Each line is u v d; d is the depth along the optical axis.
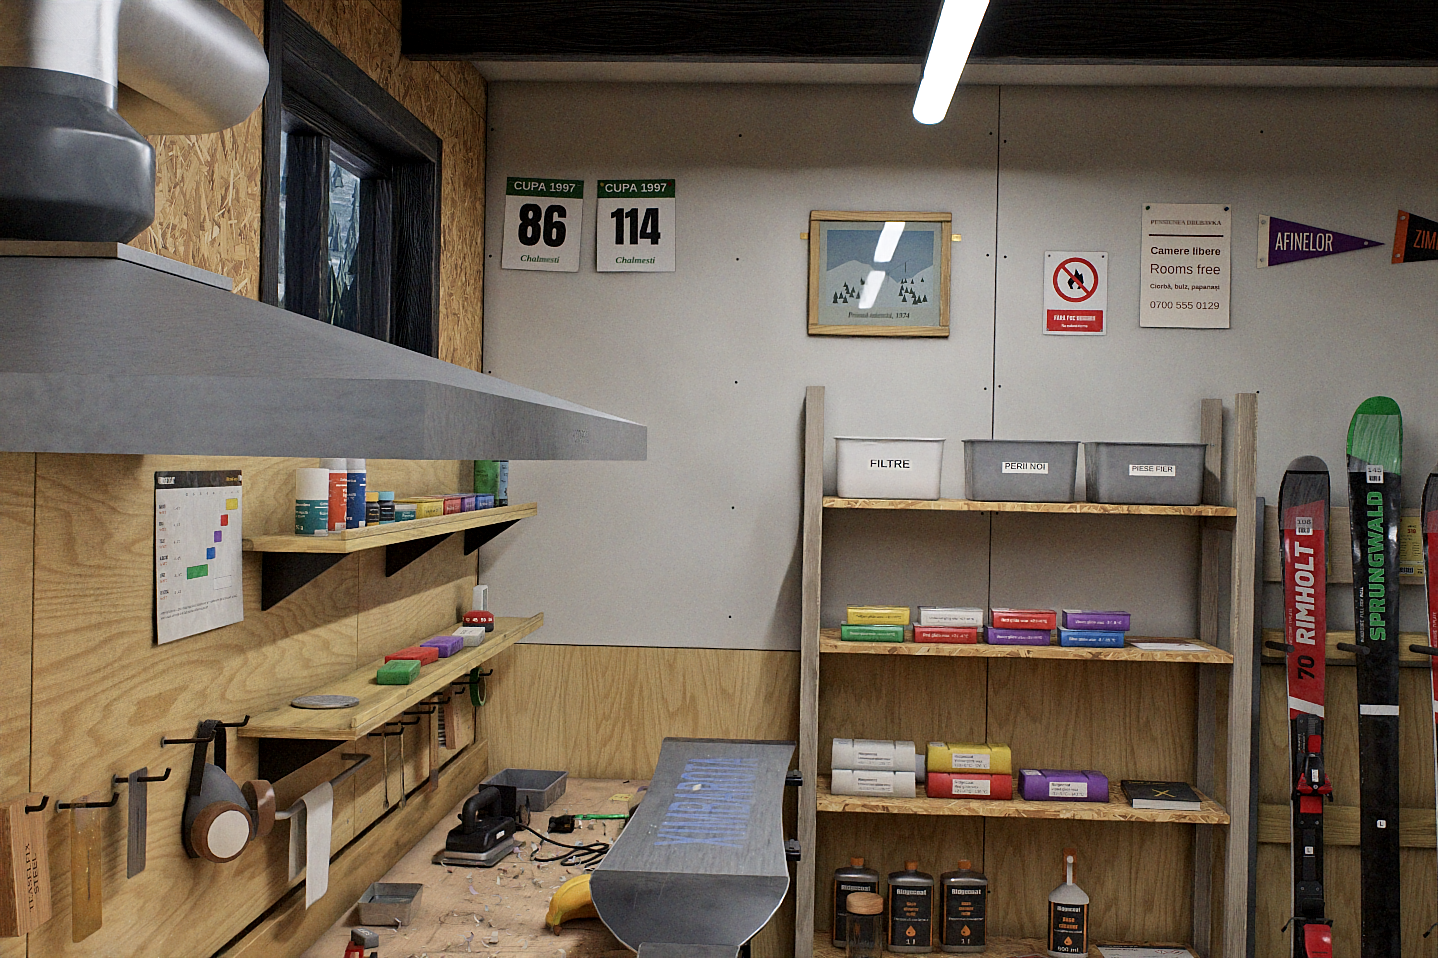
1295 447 3.879
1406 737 3.868
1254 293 3.883
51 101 1.323
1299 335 3.877
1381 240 3.865
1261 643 3.815
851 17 3.107
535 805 3.562
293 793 2.523
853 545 3.940
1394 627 3.732
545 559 3.983
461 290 3.742
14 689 1.627
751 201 3.949
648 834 2.621
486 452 0.967
